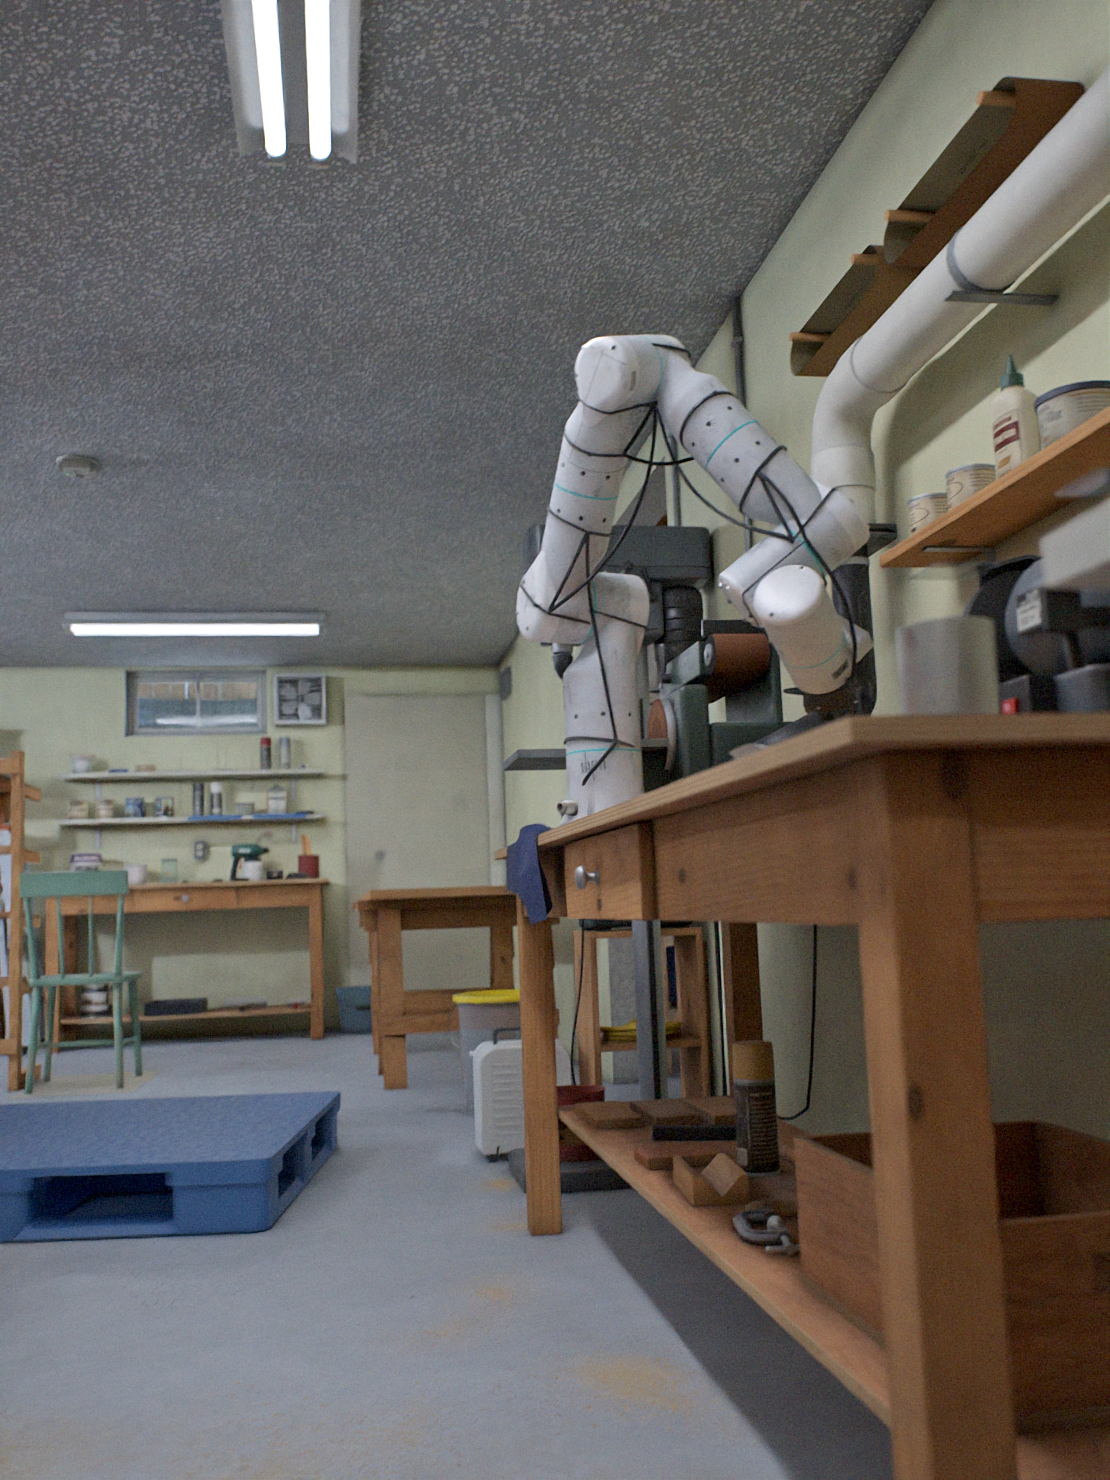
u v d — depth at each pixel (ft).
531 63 7.358
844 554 6.013
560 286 10.035
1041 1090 6.092
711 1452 5.186
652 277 9.945
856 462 7.314
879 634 7.809
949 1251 2.861
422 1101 14.868
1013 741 2.900
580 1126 8.120
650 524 15.089
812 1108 9.057
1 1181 9.003
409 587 19.277
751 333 10.070
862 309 7.256
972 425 6.635
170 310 10.191
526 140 8.099
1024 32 6.079
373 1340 6.686
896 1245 2.948
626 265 9.742
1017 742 2.923
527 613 6.850
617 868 5.598
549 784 19.949
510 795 24.423
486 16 6.955
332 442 13.193
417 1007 20.092
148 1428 5.644
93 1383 6.217
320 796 24.808
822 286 8.611
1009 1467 2.825
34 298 9.912
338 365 11.336
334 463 13.815
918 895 2.950
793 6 6.967
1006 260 5.542
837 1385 5.841
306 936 24.448
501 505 15.484
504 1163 11.131
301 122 7.587
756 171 8.542
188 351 10.942
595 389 6.196
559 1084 11.362
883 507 7.721
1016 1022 6.307
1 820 23.377
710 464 6.176
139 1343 6.776
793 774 3.502
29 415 12.196
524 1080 8.868
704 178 8.602
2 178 8.299
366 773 24.897
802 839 3.552
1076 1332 3.397
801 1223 4.670
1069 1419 3.366
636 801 4.854
